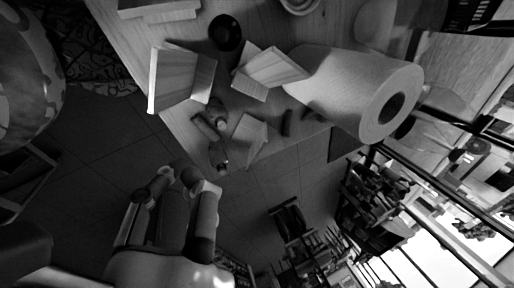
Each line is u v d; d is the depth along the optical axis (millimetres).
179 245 1178
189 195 163
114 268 71
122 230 111
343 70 212
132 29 216
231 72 304
